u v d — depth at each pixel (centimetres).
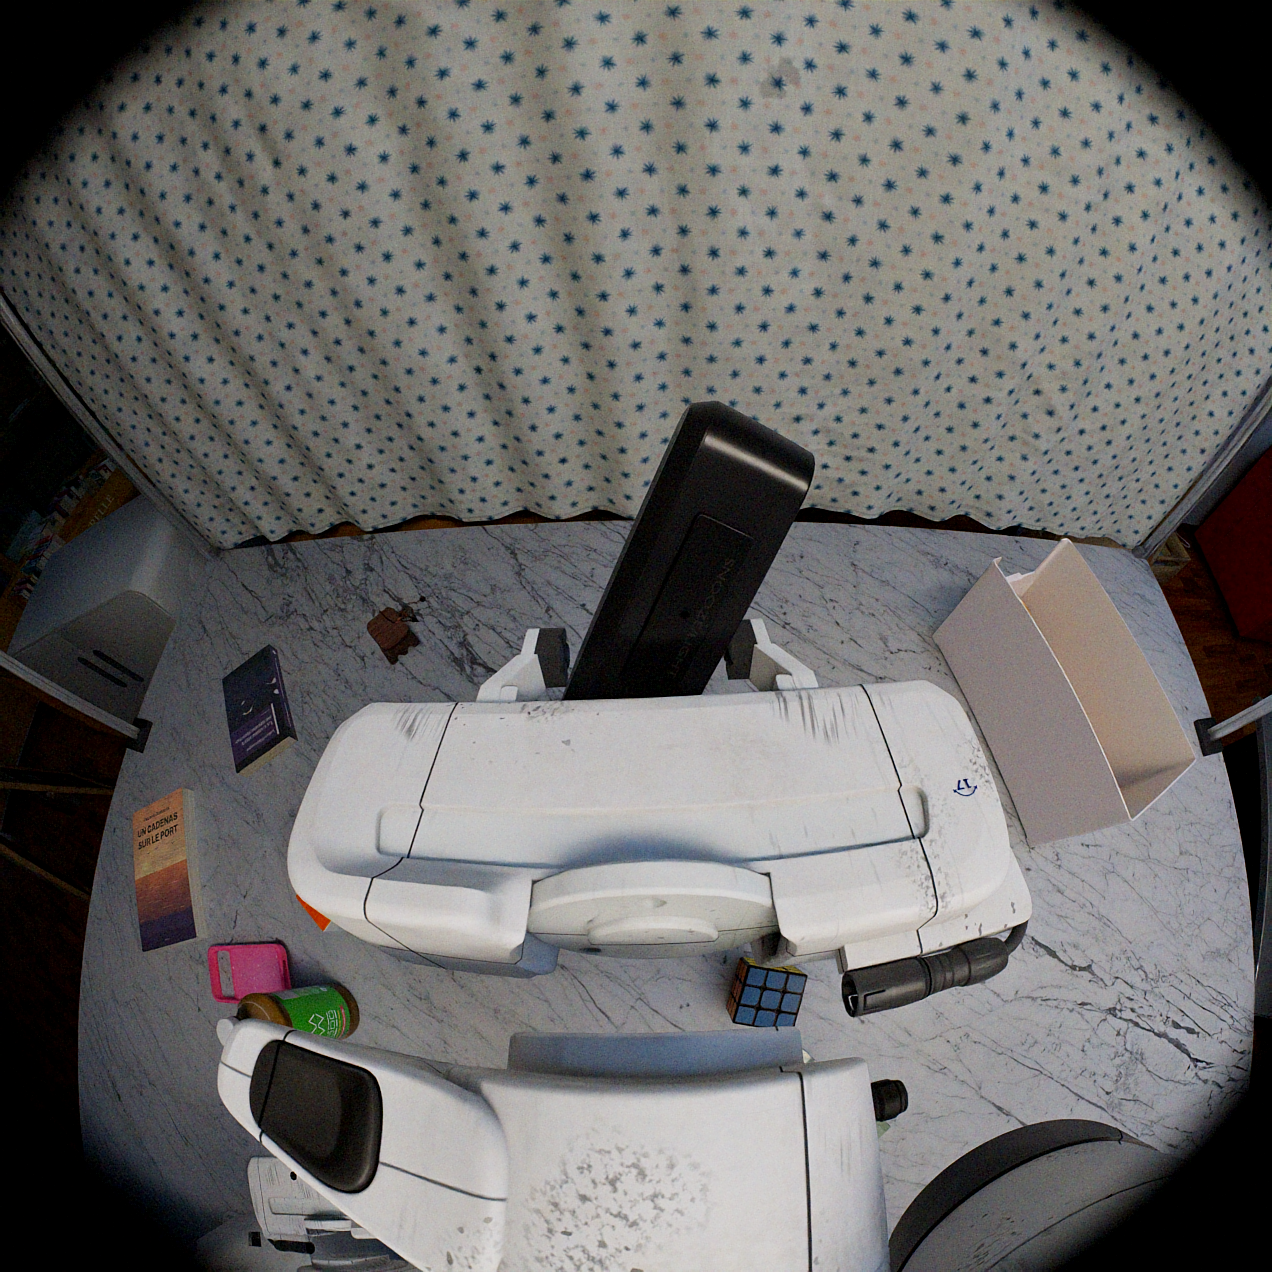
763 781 11.4
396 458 62.6
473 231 34.8
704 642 16.0
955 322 37.9
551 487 64.8
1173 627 50.6
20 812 123.0
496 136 27.2
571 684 17.2
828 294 39.0
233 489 63.9
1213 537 128.7
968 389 45.6
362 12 14.6
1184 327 26.2
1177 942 28.8
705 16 17.0
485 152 28.2
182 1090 28.8
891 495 62.6
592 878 8.7
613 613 15.9
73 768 136.4
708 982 39.0
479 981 40.2
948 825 9.7
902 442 52.9
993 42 12.6
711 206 32.1
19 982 75.0
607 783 11.7
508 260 37.9
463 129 25.9
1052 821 36.7
